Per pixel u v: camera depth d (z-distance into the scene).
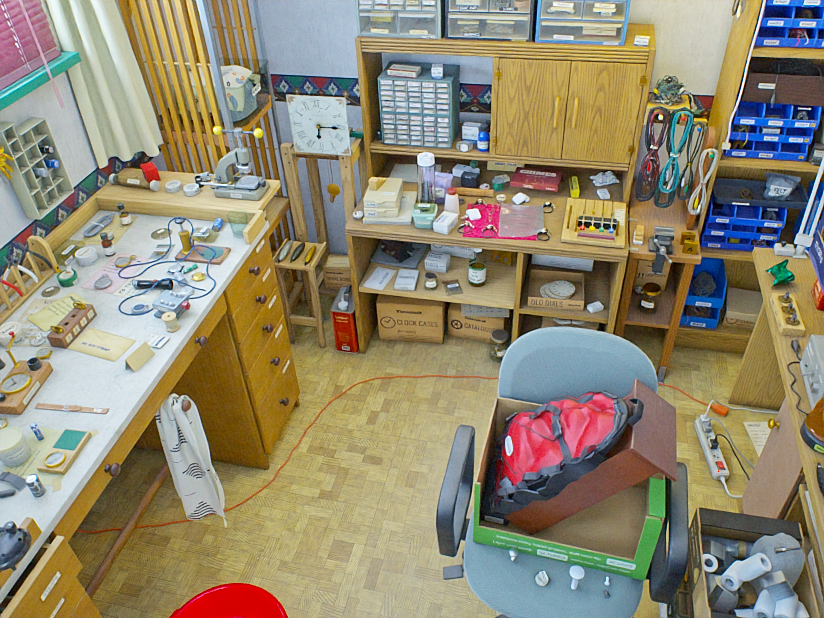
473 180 2.893
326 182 3.384
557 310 2.795
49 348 1.896
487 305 2.828
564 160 2.699
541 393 1.881
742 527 1.809
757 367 2.689
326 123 2.632
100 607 2.281
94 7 2.178
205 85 2.548
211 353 2.320
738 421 2.764
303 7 2.868
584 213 2.604
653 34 2.479
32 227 2.199
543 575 1.757
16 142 2.063
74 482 1.542
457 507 1.985
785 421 2.087
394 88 2.715
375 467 2.669
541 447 1.690
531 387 1.875
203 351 2.323
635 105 2.501
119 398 1.737
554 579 1.767
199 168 2.637
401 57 2.903
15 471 1.573
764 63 2.453
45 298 2.072
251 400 2.447
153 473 2.695
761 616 1.691
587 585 1.751
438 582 2.295
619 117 2.542
